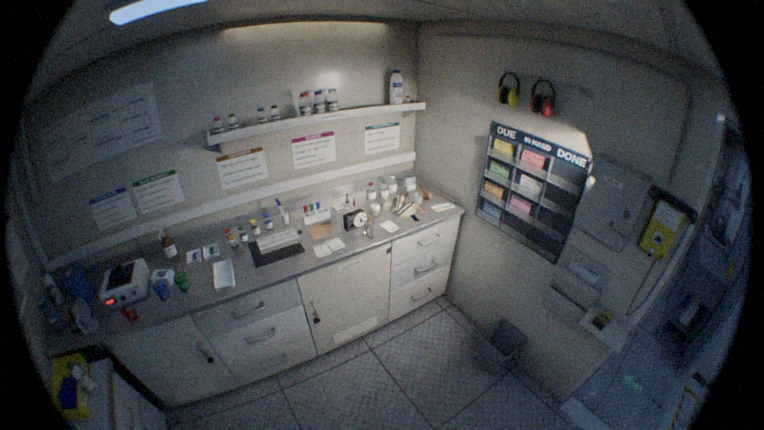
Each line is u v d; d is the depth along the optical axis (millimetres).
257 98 1388
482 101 1478
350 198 1969
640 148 809
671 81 575
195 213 1439
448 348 1922
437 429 1398
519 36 1120
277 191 1684
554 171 1222
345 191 1987
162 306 1069
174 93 1116
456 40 1462
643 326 1790
